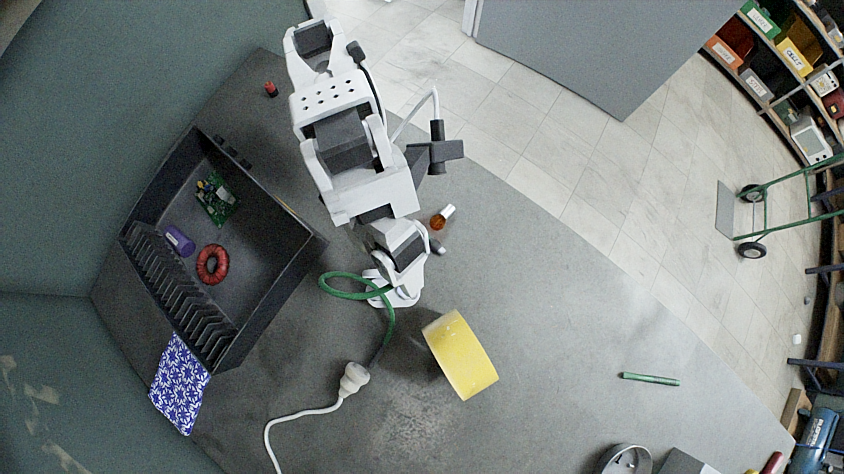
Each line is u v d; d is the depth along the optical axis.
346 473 0.350
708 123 1.407
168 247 0.400
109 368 0.324
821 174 1.355
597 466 0.338
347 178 0.178
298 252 0.334
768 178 1.347
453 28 1.492
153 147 0.406
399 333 0.386
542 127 1.369
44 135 0.203
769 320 1.170
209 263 0.400
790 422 0.937
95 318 0.372
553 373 0.374
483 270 0.399
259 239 0.405
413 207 0.196
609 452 0.339
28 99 0.157
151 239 0.370
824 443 0.622
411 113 0.227
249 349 0.373
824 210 1.311
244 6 0.387
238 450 0.352
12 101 0.135
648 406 0.359
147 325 0.384
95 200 0.338
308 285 0.397
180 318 0.341
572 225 1.281
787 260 1.237
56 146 0.229
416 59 1.446
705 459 0.333
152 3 0.246
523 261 0.401
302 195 0.419
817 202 1.324
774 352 1.129
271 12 0.445
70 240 0.315
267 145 0.435
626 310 0.387
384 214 0.196
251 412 0.364
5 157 0.155
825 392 0.850
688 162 1.349
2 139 0.142
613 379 0.369
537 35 1.205
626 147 1.356
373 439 0.360
